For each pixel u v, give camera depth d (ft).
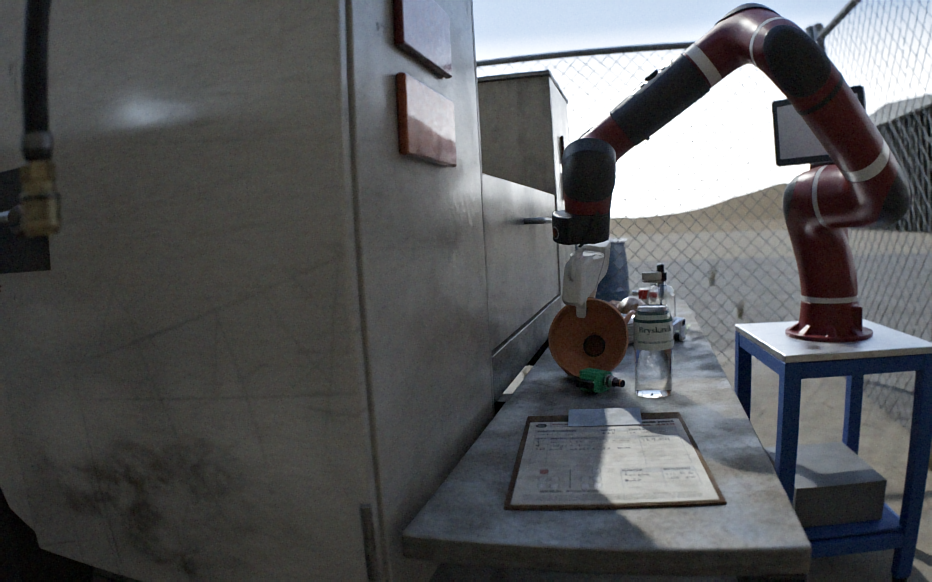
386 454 1.954
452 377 2.653
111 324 2.057
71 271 2.094
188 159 1.891
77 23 1.991
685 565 1.672
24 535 2.865
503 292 3.705
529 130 6.026
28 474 2.316
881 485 3.963
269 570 1.976
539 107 5.976
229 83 1.823
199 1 1.829
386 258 2.010
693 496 1.980
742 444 2.446
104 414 2.118
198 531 2.047
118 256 2.015
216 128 1.851
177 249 1.936
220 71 1.829
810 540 3.965
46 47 1.160
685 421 2.823
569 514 1.973
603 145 3.449
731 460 2.290
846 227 3.871
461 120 2.895
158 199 1.940
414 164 2.278
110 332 2.062
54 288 2.132
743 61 3.435
